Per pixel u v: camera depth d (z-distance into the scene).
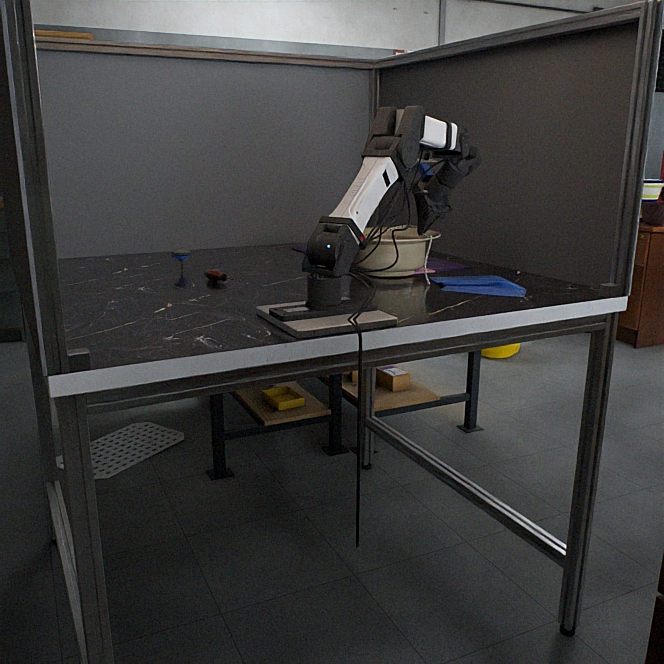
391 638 1.673
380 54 5.426
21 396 3.301
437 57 1.899
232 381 1.075
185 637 1.673
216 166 2.054
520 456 2.670
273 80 2.071
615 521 2.201
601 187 1.474
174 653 1.620
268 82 2.065
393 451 2.713
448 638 1.673
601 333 1.463
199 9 4.751
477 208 1.856
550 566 1.963
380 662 1.593
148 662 1.590
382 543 2.079
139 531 2.139
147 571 1.936
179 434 2.856
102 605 1.059
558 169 1.578
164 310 1.303
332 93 2.171
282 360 1.090
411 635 1.683
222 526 2.170
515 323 1.310
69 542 1.694
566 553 1.640
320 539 2.100
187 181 2.024
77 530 1.009
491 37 1.681
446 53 1.847
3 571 1.930
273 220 2.184
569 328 1.400
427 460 2.152
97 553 1.033
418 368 3.741
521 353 4.020
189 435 2.859
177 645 1.646
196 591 1.849
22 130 0.837
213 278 1.580
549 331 1.375
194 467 2.572
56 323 0.914
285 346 1.086
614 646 1.643
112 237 1.963
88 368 0.950
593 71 1.454
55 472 2.005
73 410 0.971
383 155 1.269
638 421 3.015
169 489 2.405
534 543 1.740
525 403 3.228
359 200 1.229
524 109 1.651
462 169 1.514
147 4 4.599
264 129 2.096
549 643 1.654
